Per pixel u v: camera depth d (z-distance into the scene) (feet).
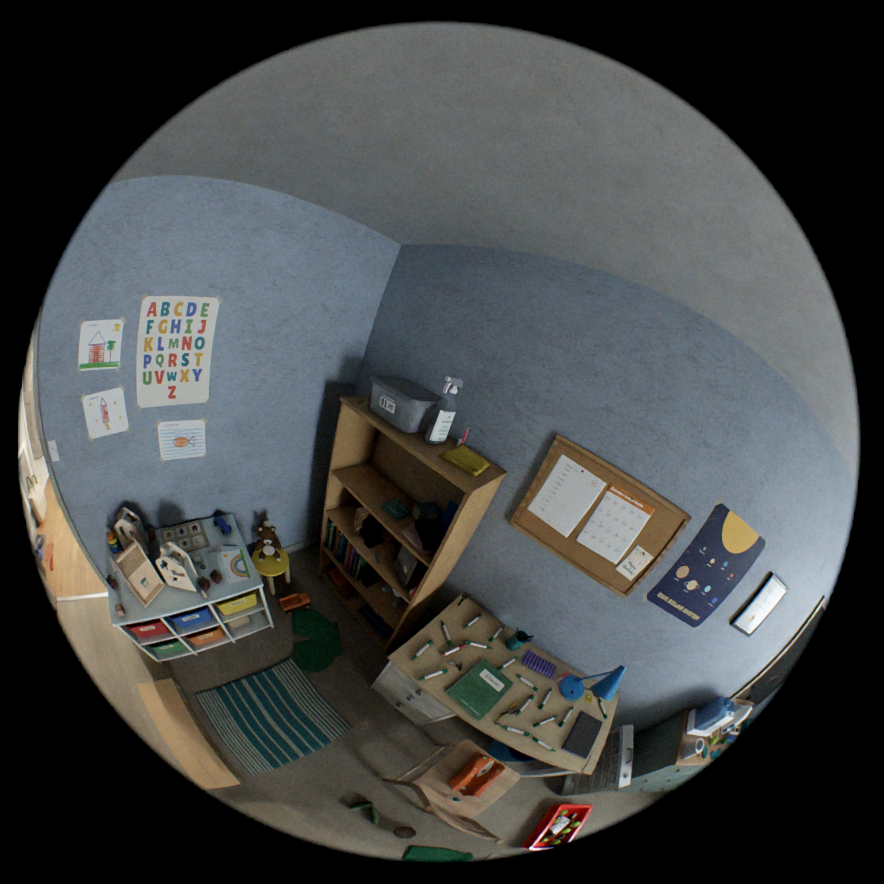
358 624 5.014
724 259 0.746
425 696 2.535
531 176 1.293
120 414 1.731
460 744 2.049
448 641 3.194
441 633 3.327
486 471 3.304
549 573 3.306
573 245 2.189
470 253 3.486
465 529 3.439
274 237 2.566
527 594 3.534
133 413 1.951
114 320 1.128
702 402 1.929
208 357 2.776
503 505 3.684
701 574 1.891
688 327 1.889
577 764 1.105
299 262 3.138
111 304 0.960
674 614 2.067
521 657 3.143
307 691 2.990
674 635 1.992
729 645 1.185
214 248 1.956
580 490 2.962
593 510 2.872
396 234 3.742
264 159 1.157
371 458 5.232
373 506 4.042
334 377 4.924
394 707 3.328
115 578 1.281
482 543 3.957
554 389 3.083
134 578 1.424
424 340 4.221
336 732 2.373
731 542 1.632
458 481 2.825
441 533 3.790
